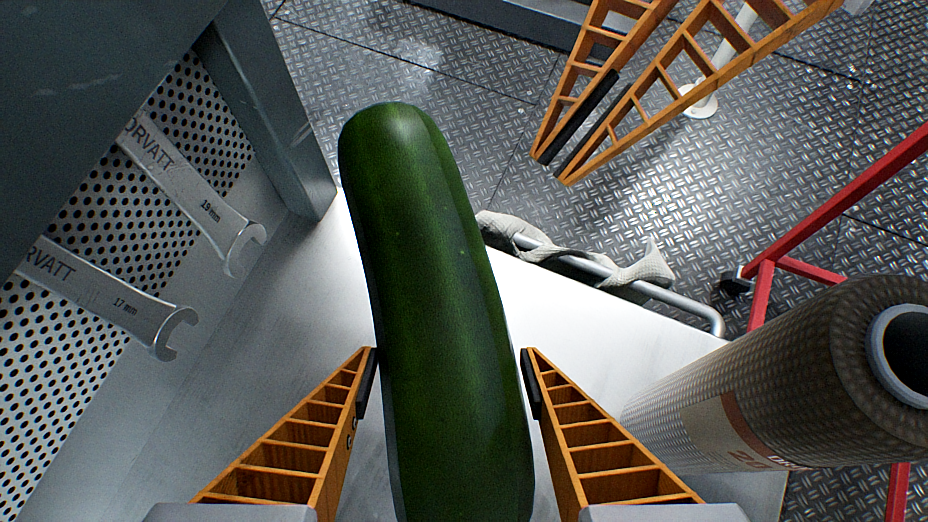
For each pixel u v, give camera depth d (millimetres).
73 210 257
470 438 151
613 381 410
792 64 1607
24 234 83
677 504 99
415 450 153
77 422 317
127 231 296
